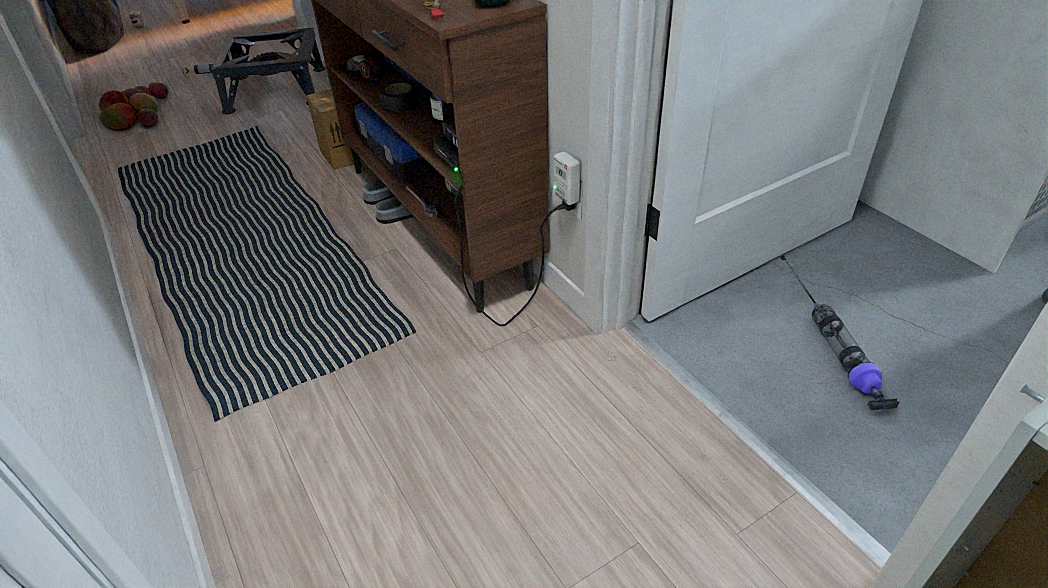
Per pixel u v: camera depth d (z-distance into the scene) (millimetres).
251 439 1673
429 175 2257
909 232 2196
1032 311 1903
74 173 2113
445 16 1473
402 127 1986
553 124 1704
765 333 1879
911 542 1173
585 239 1783
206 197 2497
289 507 1526
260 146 2767
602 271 1756
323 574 1405
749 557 1398
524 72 1582
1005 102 1826
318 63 3345
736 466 1563
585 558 1411
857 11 1672
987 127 1890
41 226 1283
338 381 1806
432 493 1541
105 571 784
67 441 873
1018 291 1967
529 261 1976
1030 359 875
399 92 2124
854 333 1866
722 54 1499
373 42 1791
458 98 1526
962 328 1864
